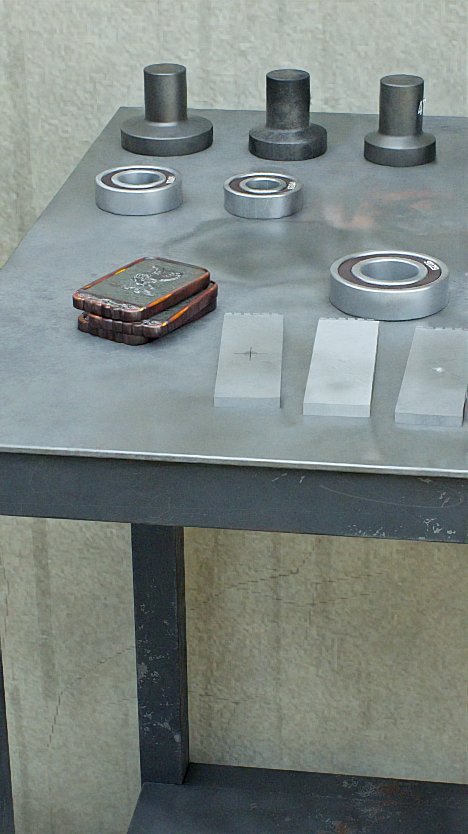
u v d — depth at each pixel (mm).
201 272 956
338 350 894
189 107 1338
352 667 1519
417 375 869
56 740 1595
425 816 1461
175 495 822
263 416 842
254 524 822
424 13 1284
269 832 1445
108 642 1544
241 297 974
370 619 1497
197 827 1452
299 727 1552
